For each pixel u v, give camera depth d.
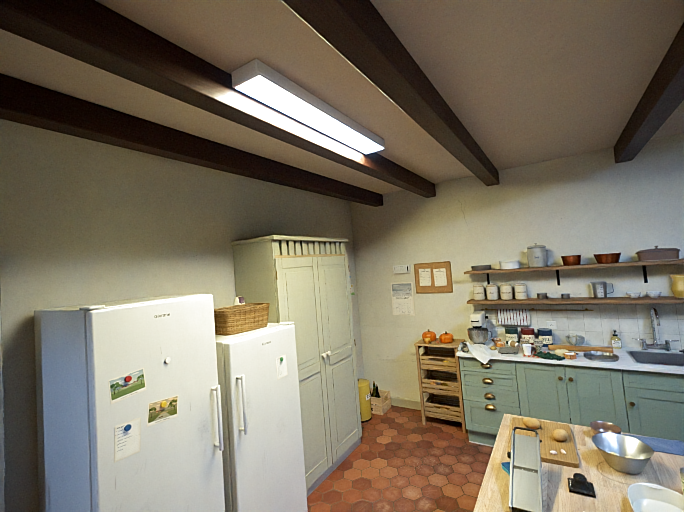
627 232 3.125
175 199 2.532
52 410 1.642
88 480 1.435
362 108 1.958
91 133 1.680
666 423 2.573
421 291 4.155
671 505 1.382
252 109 1.613
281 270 2.707
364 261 4.595
